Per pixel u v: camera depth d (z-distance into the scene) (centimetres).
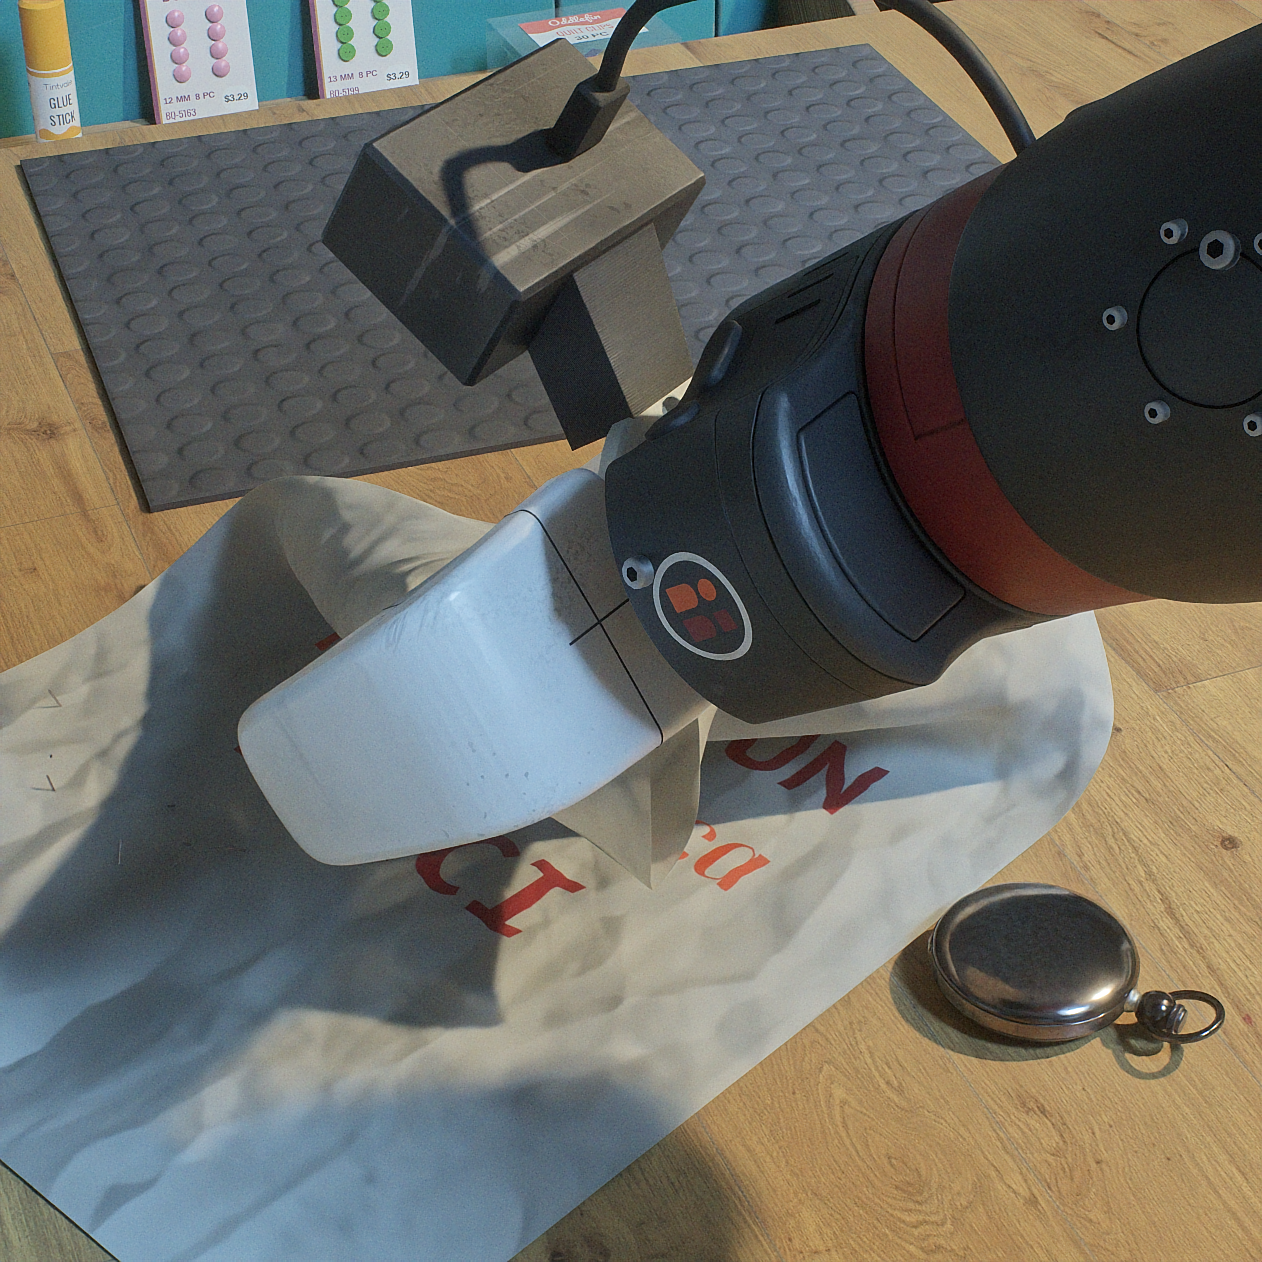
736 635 47.1
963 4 127.0
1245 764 76.8
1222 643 81.9
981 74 48.1
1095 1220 62.1
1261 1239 61.6
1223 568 43.2
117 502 88.8
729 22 148.7
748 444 45.4
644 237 54.2
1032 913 68.5
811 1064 66.4
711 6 147.7
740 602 46.5
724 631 47.2
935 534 46.4
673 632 48.1
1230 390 40.4
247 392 94.6
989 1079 66.0
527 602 50.1
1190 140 40.9
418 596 49.6
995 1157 63.7
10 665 80.9
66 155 111.6
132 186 109.0
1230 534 42.2
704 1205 62.4
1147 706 79.2
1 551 86.3
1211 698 79.5
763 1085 65.8
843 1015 67.9
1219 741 77.7
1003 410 43.3
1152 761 76.9
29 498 89.1
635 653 51.6
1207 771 76.5
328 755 51.3
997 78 48.1
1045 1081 65.9
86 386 95.5
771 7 149.1
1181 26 124.6
